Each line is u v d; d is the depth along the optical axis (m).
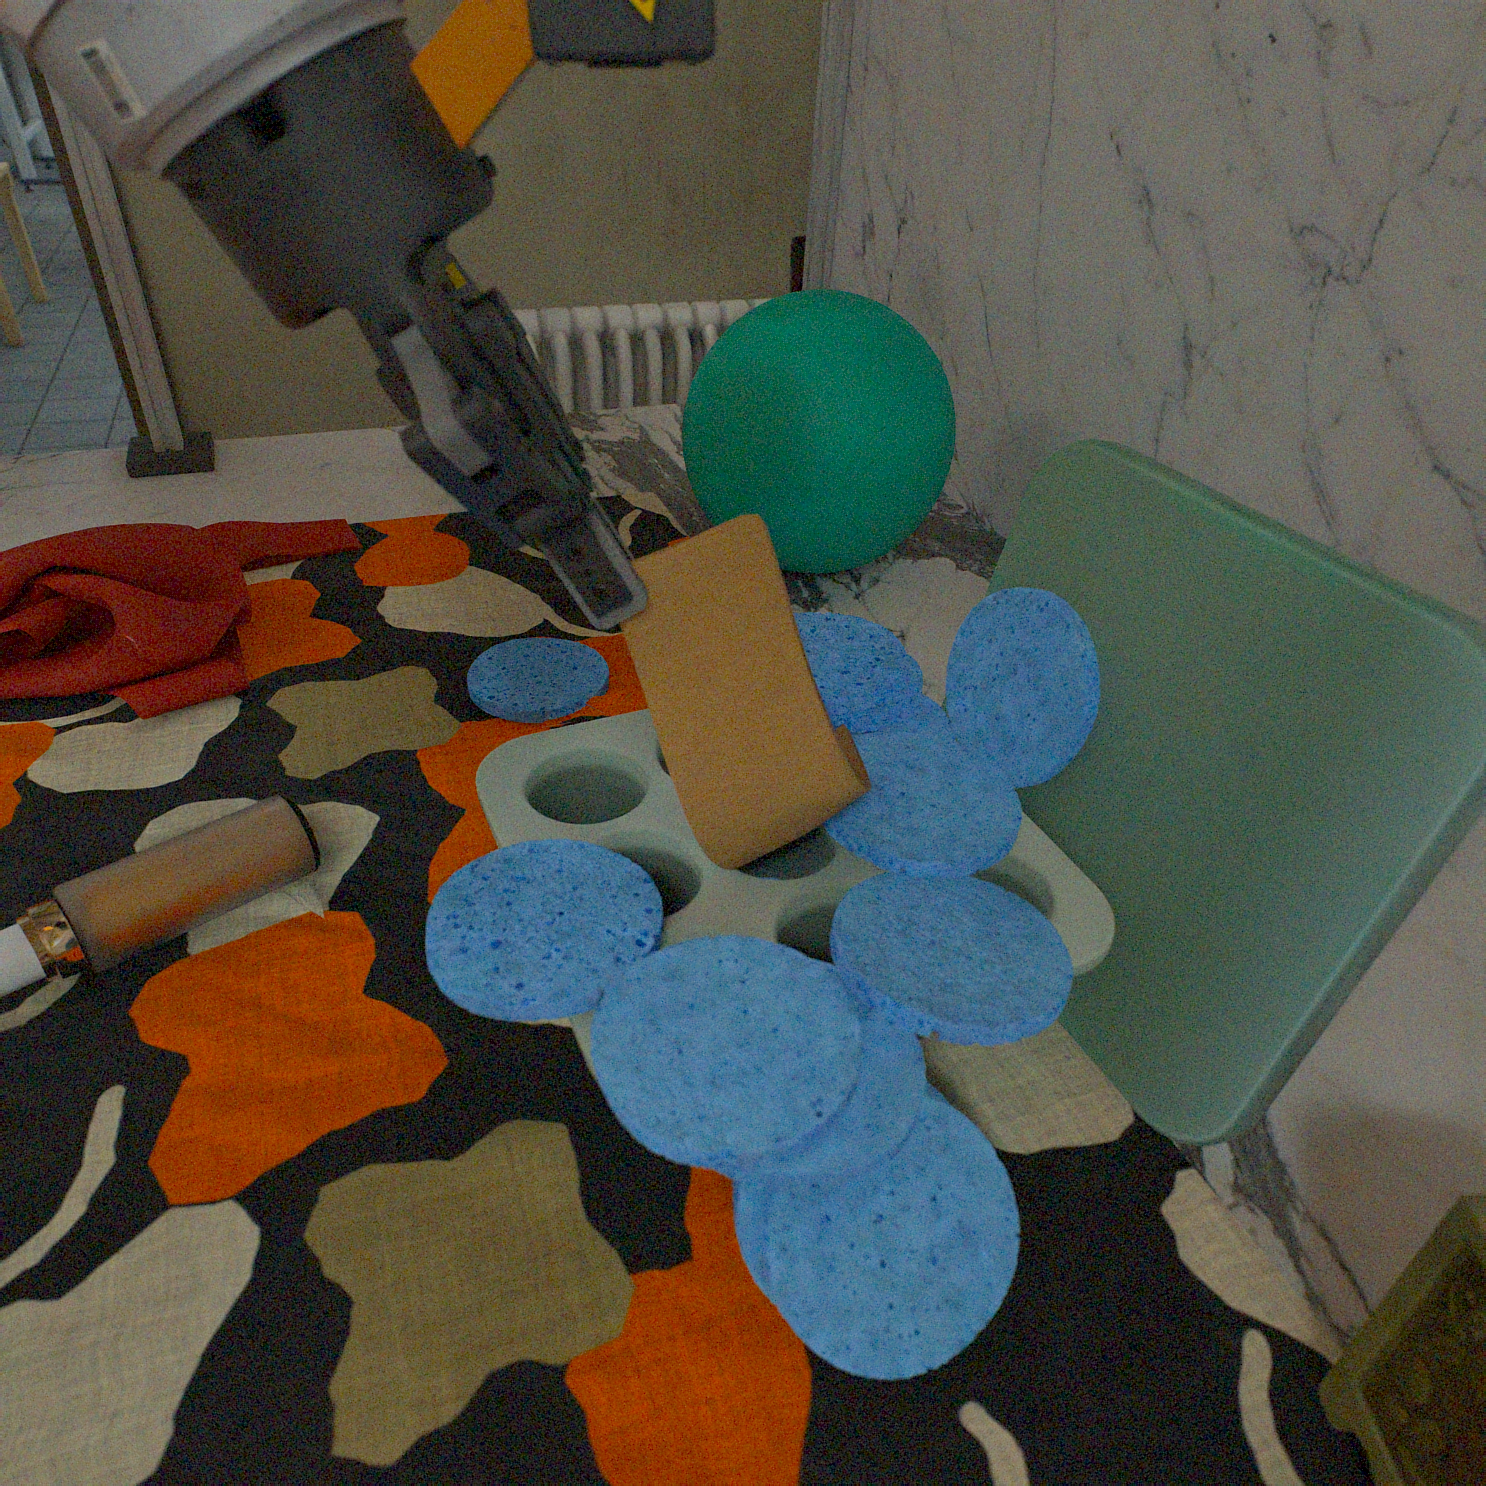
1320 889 0.335
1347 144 0.510
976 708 0.457
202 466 0.852
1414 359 0.498
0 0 0.256
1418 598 0.310
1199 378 0.616
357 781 0.546
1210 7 0.567
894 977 0.343
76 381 3.354
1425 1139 0.402
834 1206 0.322
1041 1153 0.389
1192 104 0.588
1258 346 0.575
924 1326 0.323
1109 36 0.635
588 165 1.565
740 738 0.370
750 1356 0.328
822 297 0.662
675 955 0.345
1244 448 0.595
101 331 3.779
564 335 1.572
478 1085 0.402
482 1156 0.379
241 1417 0.310
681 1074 0.309
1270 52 0.539
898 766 0.433
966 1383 0.325
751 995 0.334
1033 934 0.370
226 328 1.528
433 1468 0.302
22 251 3.924
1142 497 0.390
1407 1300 0.287
